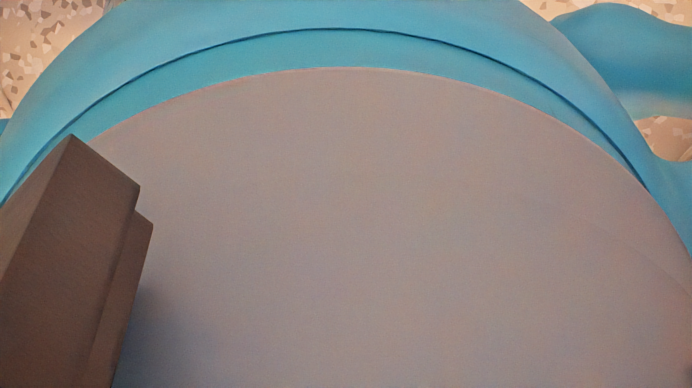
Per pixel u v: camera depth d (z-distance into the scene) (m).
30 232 0.060
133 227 0.072
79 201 0.067
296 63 0.103
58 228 0.063
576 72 0.116
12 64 0.319
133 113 0.104
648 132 0.275
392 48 0.107
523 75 0.113
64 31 0.313
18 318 0.054
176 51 0.109
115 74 0.111
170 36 0.110
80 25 0.312
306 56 0.104
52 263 0.060
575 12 0.174
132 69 0.110
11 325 0.053
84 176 0.069
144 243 0.071
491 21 0.114
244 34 0.109
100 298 0.060
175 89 0.104
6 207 0.075
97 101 0.111
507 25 0.115
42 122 0.113
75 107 0.111
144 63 0.110
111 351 0.060
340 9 0.110
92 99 0.111
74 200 0.066
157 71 0.109
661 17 0.270
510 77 0.110
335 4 0.110
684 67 0.162
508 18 0.117
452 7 0.113
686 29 0.166
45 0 0.313
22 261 0.058
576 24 0.171
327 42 0.107
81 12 0.311
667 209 0.121
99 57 0.113
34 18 0.315
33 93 0.121
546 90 0.113
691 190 0.128
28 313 0.055
